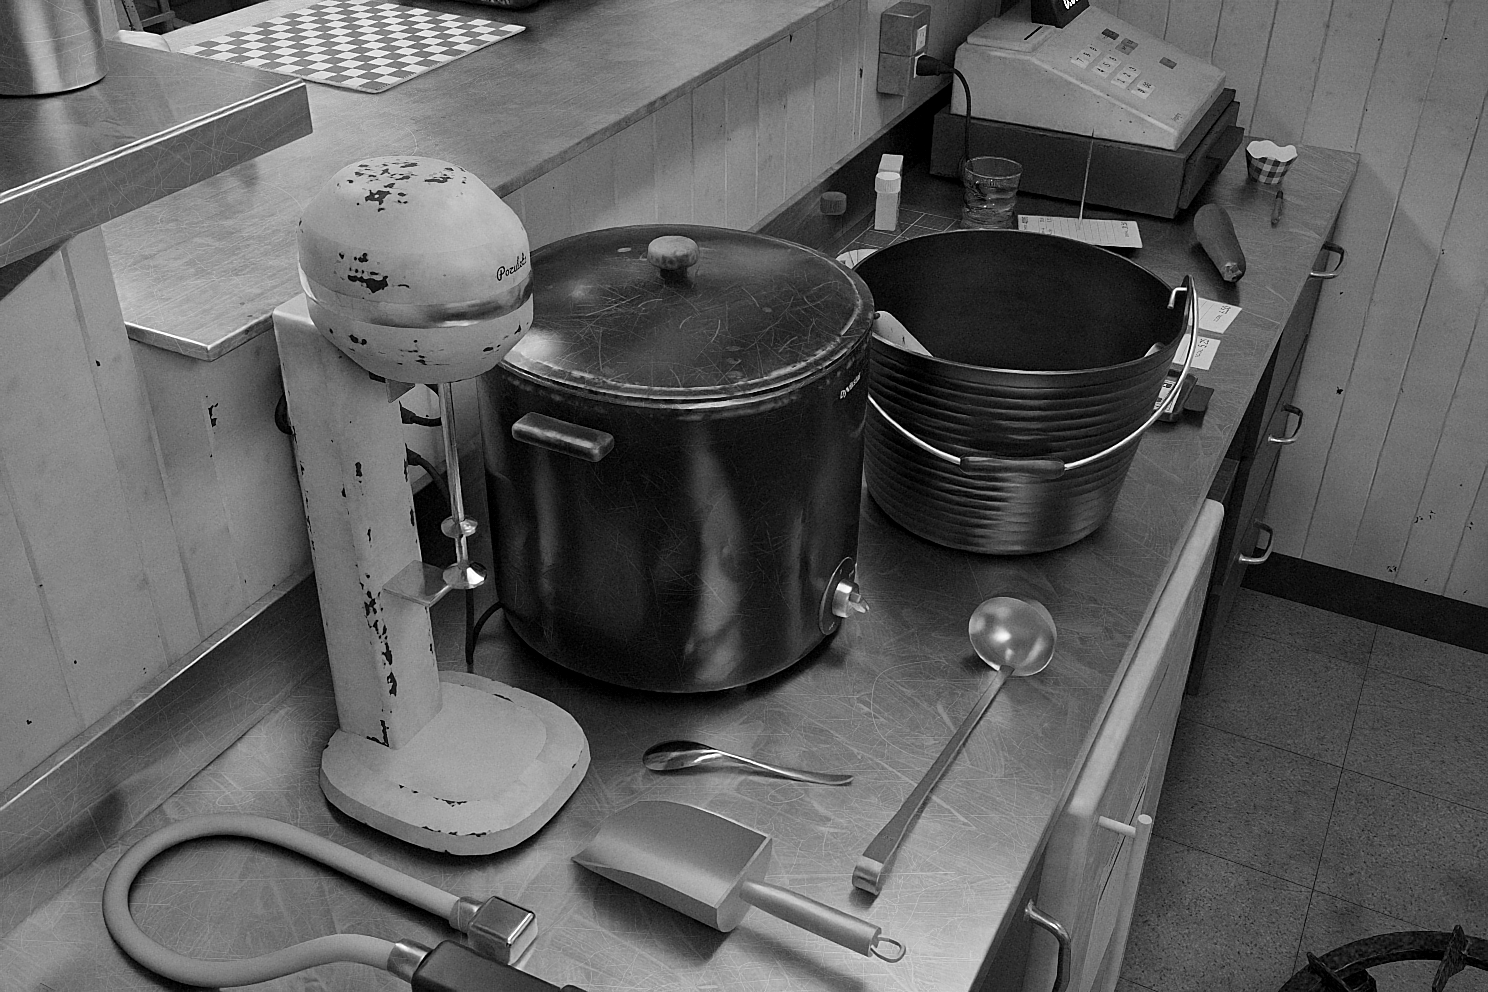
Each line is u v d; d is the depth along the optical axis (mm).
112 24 3829
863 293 1260
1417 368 2593
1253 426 2218
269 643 1233
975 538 1450
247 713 1231
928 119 2377
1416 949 1946
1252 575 2935
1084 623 1379
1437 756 2555
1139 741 1461
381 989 1022
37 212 655
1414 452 2668
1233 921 2242
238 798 1173
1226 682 2711
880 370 1392
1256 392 2190
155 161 706
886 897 1097
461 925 1050
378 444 1048
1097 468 1411
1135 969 2163
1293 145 2488
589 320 1174
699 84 1544
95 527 1052
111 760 1105
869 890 1089
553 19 1706
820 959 1048
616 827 1141
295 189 1255
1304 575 2883
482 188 915
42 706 1052
